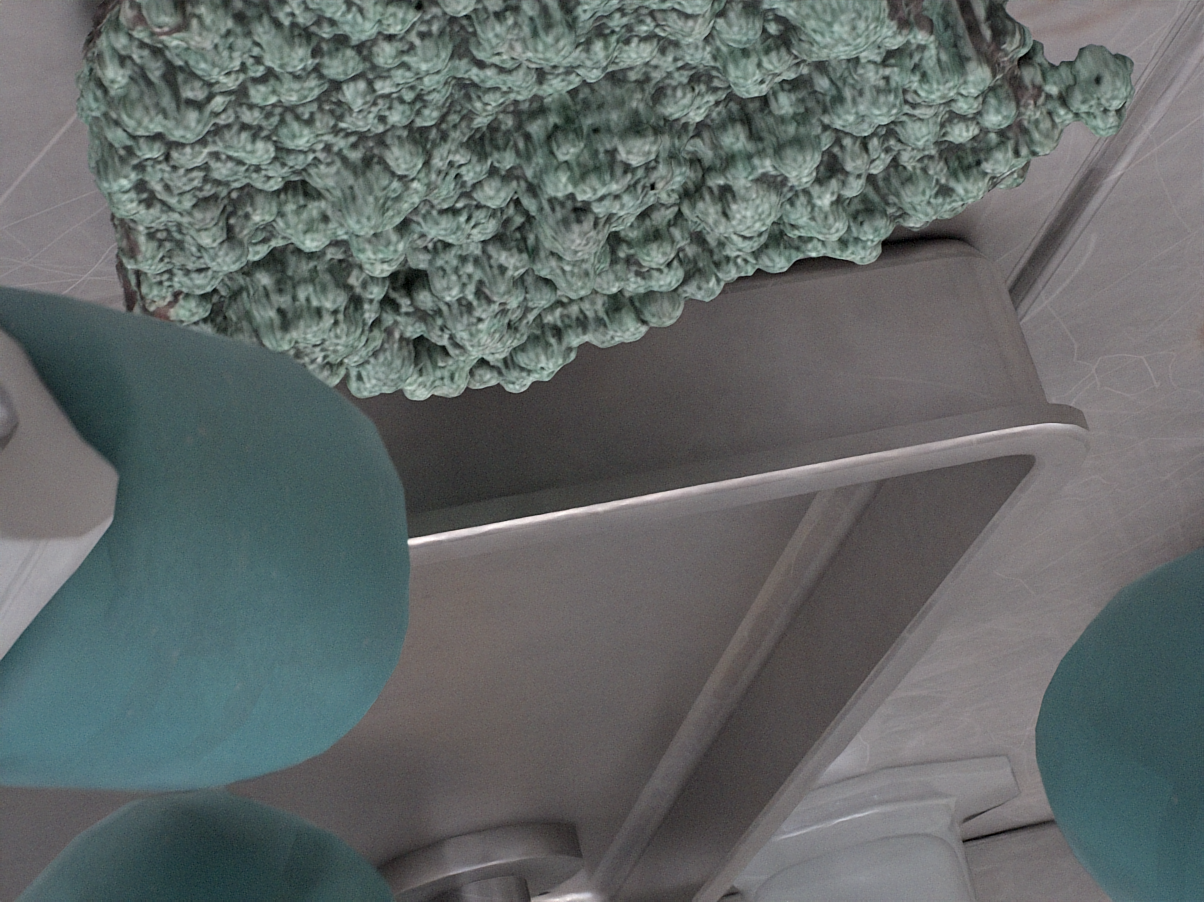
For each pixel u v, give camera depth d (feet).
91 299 0.854
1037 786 2.313
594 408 0.924
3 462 0.267
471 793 1.629
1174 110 0.940
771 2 0.660
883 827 2.308
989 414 0.935
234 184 0.677
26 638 0.277
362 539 0.318
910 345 0.958
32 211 0.785
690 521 1.209
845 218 0.750
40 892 0.353
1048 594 1.615
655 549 1.237
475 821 1.711
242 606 0.300
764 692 1.455
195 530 0.291
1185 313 1.162
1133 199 1.013
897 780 2.101
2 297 0.301
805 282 0.963
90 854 0.354
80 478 0.276
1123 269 1.086
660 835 1.815
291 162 0.664
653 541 1.224
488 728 1.482
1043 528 1.458
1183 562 0.367
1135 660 0.354
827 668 1.319
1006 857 2.498
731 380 0.939
